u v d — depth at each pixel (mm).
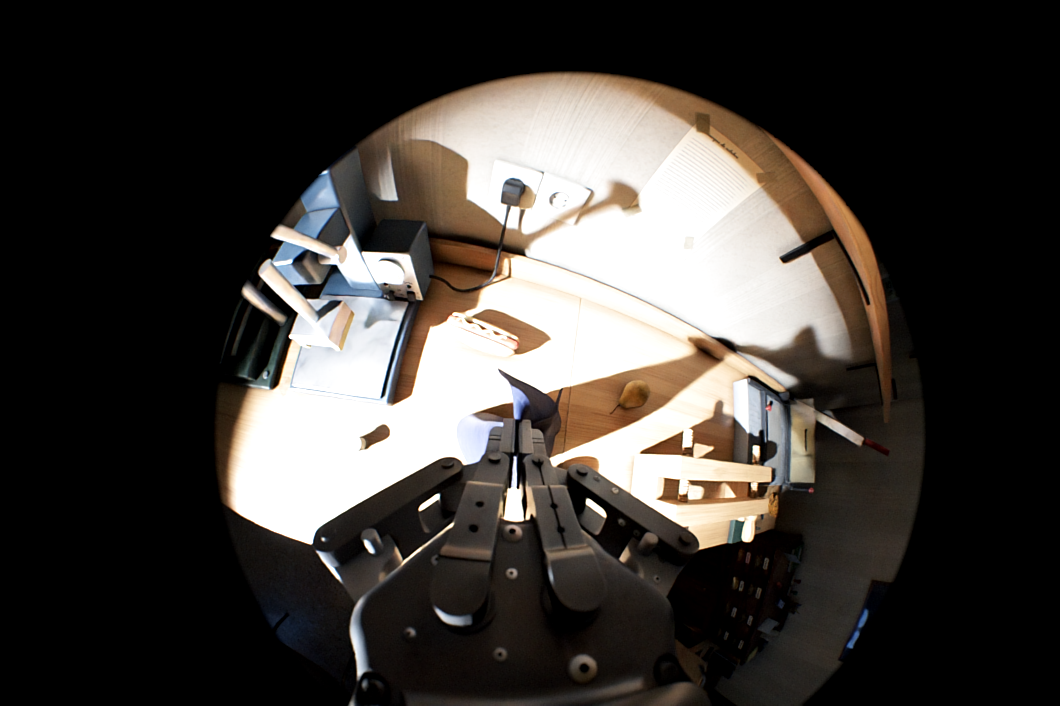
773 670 815
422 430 409
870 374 502
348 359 327
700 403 685
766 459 707
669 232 341
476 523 58
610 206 310
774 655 875
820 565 864
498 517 63
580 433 528
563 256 449
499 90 100
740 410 731
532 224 365
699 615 1219
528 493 81
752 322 537
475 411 448
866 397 675
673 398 640
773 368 754
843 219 70
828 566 811
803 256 269
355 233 204
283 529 266
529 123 163
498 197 292
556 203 313
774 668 818
